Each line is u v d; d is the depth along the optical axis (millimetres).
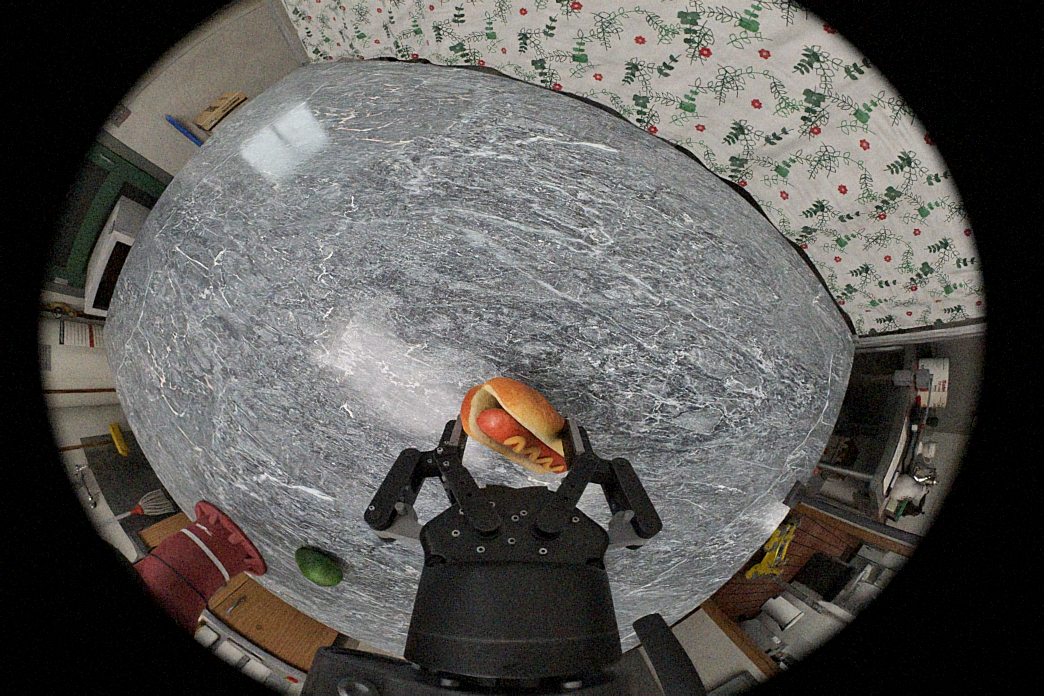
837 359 313
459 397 274
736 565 254
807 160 186
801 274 324
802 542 1006
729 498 272
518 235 296
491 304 286
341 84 328
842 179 150
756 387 293
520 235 296
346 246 285
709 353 294
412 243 289
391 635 206
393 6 162
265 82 583
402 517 98
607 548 85
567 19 165
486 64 338
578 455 149
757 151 236
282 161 297
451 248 291
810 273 328
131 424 204
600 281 295
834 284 310
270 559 215
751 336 301
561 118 326
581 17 154
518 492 116
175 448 224
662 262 303
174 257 265
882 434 344
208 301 264
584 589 51
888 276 173
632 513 99
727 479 276
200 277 267
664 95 245
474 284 287
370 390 269
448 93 326
